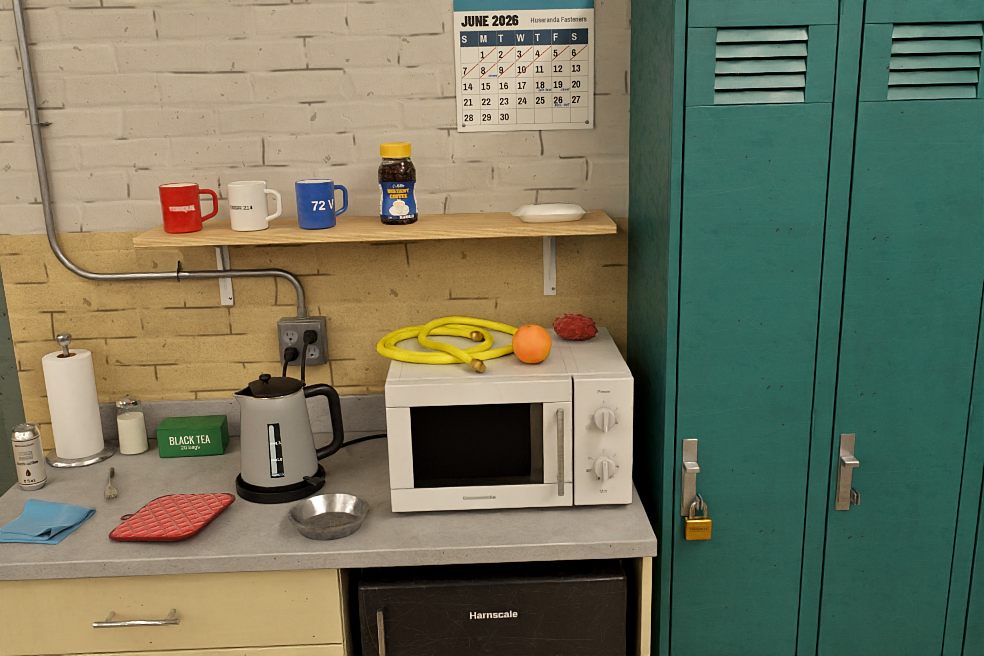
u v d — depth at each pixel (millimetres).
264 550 1711
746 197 1709
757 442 1835
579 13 2044
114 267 2161
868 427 1834
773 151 1689
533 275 2197
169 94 2066
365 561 1707
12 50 2032
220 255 2133
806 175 1702
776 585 1918
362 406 2244
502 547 1708
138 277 2145
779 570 1909
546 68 2072
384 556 1705
